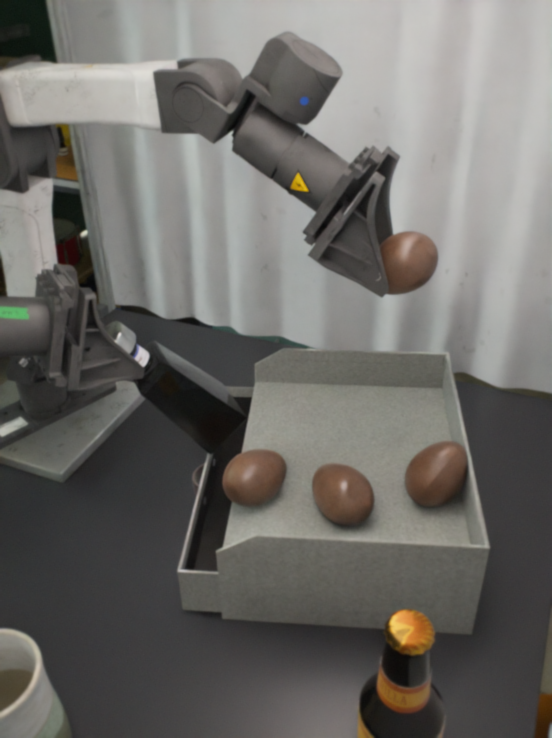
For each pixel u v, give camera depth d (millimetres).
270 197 1080
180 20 992
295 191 689
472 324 1062
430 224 998
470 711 654
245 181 1071
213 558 800
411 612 471
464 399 1054
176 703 665
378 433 878
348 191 691
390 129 960
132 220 1208
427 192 973
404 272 687
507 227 960
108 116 716
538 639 715
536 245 946
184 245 1197
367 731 500
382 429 885
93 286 2773
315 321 1152
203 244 1164
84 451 945
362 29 900
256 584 707
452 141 935
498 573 785
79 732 643
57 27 1038
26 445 955
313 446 861
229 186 1094
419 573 678
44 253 861
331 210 698
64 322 657
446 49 873
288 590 708
